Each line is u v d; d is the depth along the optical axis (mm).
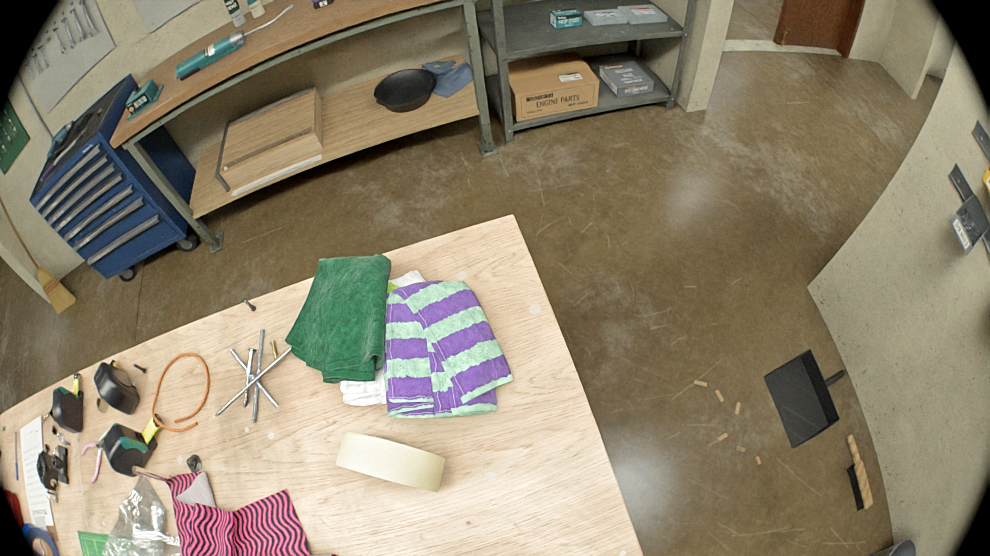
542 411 524
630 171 1901
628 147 1970
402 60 1959
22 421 547
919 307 919
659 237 1732
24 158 1159
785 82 2213
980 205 520
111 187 1340
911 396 987
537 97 1869
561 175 1915
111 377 507
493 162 1982
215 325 618
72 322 1847
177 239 1778
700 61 1773
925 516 799
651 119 2055
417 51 1939
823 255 1628
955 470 670
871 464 1184
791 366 1426
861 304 1240
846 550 1046
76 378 576
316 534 469
